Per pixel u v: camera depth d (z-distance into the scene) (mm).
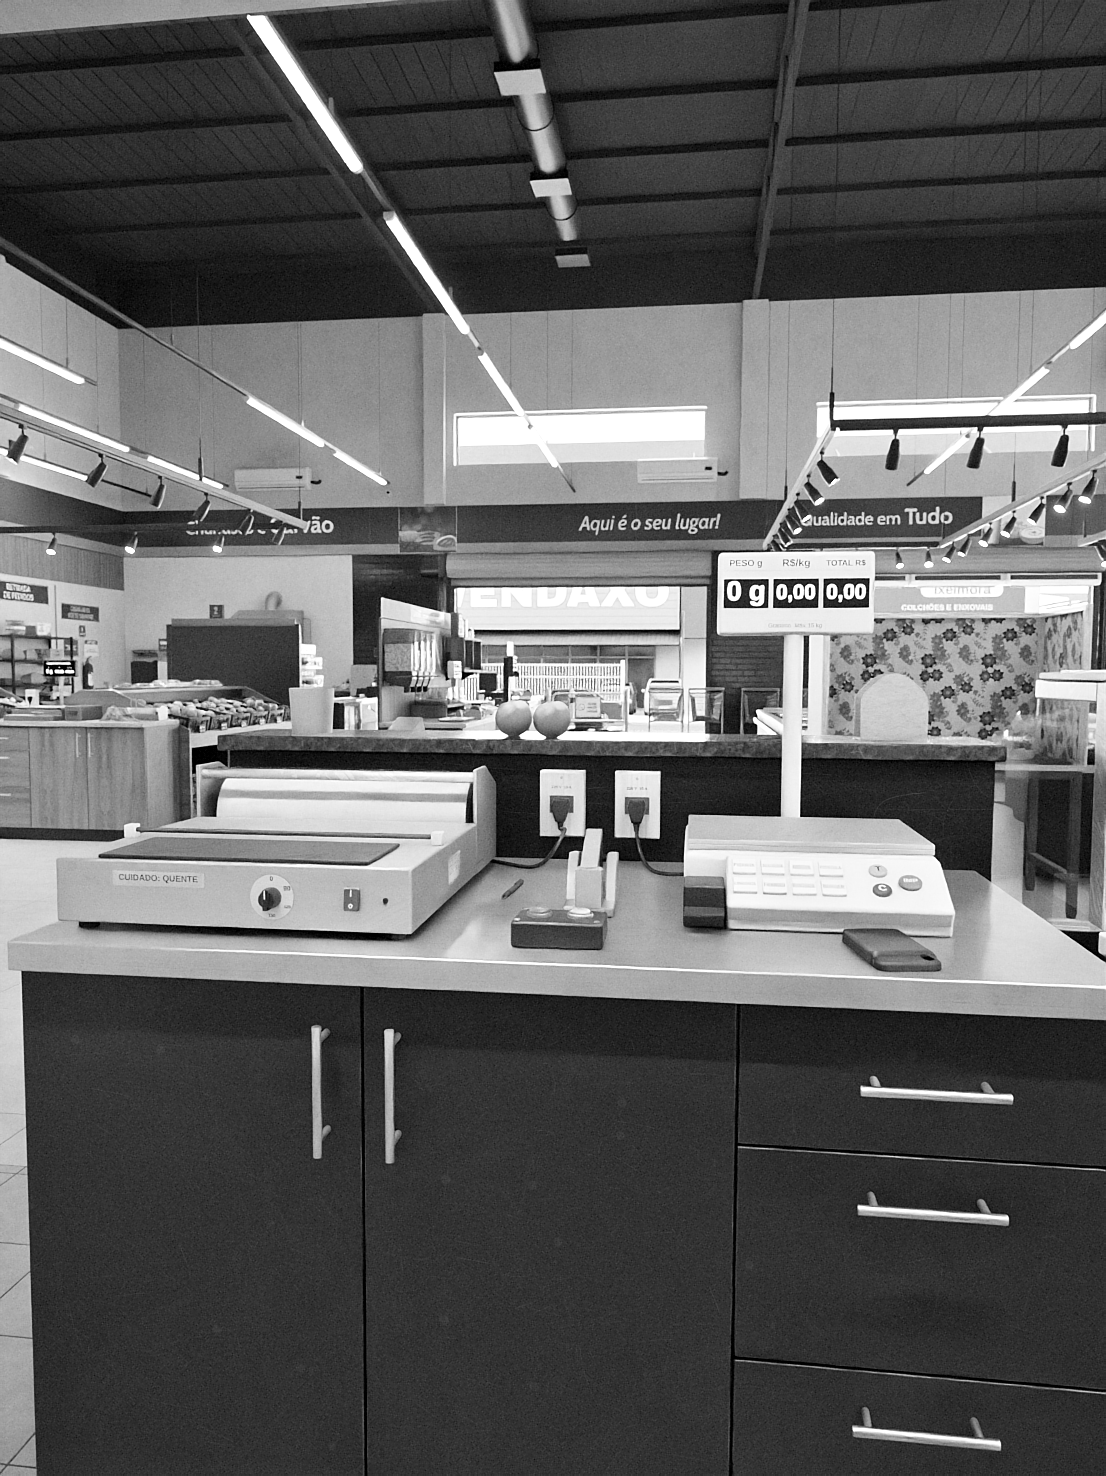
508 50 10469
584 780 1982
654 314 17302
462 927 1478
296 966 1342
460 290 17704
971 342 16673
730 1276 1319
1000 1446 1244
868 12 10945
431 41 11311
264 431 18325
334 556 18304
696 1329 1329
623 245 16946
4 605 15608
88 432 13236
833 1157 1291
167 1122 1409
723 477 17327
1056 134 13405
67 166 14362
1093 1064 1242
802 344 17020
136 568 18810
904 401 16929
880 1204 1287
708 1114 1309
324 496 18257
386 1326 1386
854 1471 1314
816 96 12522
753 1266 1314
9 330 15638
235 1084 1392
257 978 1351
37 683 15922
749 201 15346
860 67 11940
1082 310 16423
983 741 1968
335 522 18210
